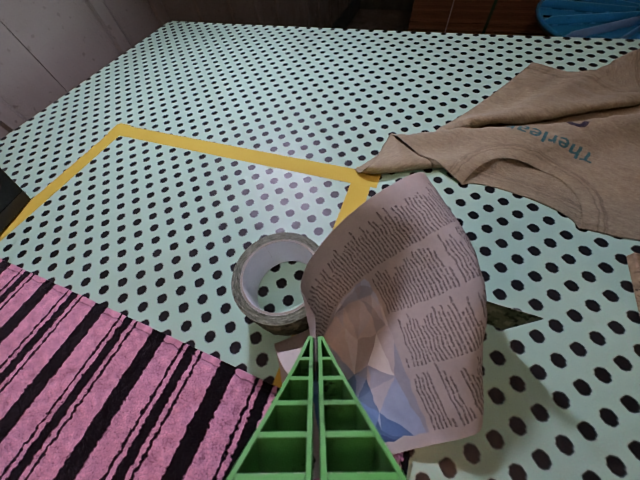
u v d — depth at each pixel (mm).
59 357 275
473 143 363
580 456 198
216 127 468
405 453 206
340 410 120
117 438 232
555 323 247
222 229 346
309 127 441
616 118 349
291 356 217
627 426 205
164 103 530
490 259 286
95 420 241
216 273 313
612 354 230
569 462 197
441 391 204
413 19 1554
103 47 733
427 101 445
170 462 219
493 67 476
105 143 477
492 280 274
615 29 936
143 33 815
